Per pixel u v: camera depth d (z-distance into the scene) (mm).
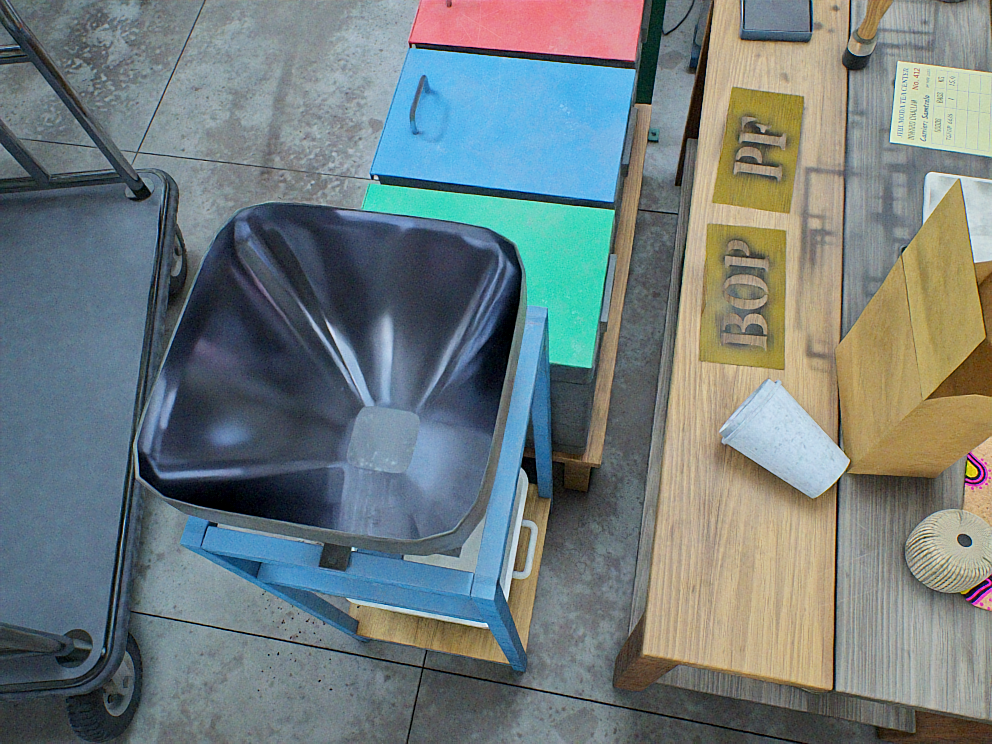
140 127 2266
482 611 923
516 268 846
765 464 894
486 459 790
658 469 1582
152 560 1760
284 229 895
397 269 898
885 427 817
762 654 853
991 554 805
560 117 1377
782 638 858
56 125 2289
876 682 835
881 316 844
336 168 2163
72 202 1800
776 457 878
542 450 1372
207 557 937
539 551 1587
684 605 878
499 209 1309
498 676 1617
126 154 2230
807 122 1130
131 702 1598
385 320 936
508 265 857
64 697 1657
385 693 1619
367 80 2283
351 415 992
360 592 1021
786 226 1064
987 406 747
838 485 924
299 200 2127
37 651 1301
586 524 1729
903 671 838
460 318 913
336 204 2113
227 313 874
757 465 936
